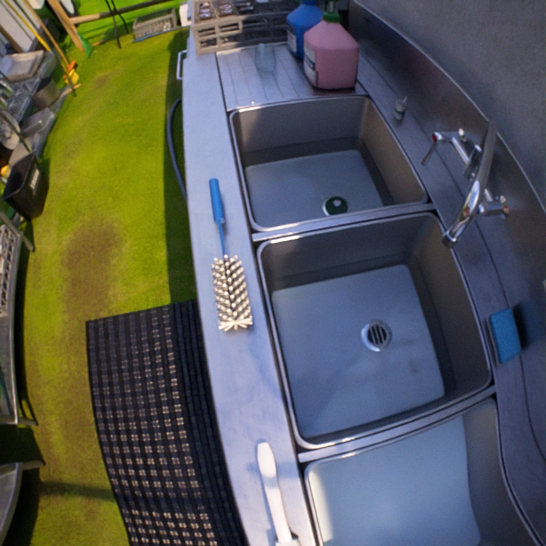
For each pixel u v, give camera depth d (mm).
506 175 544
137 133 2183
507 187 554
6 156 2086
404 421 572
